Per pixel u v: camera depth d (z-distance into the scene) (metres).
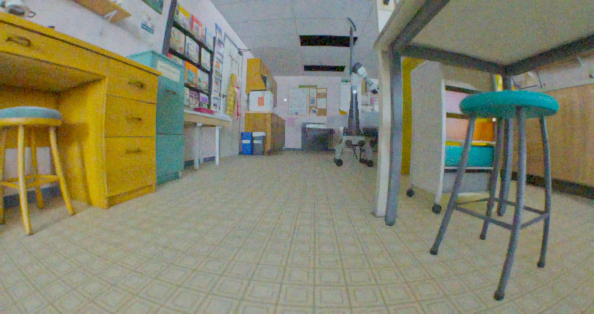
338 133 6.864
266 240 0.710
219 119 2.657
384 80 0.898
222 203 1.104
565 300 0.179
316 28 3.623
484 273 0.410
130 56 1.222
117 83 0.825
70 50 0.518
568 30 0.273
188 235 0.693
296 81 6.863
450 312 0.315
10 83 0.428
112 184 0.830
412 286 0.431
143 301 0.335
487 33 0.524
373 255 0.602
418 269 0.499
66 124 0.799
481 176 0.910
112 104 0.811
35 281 0.229
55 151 0.582
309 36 3.978
